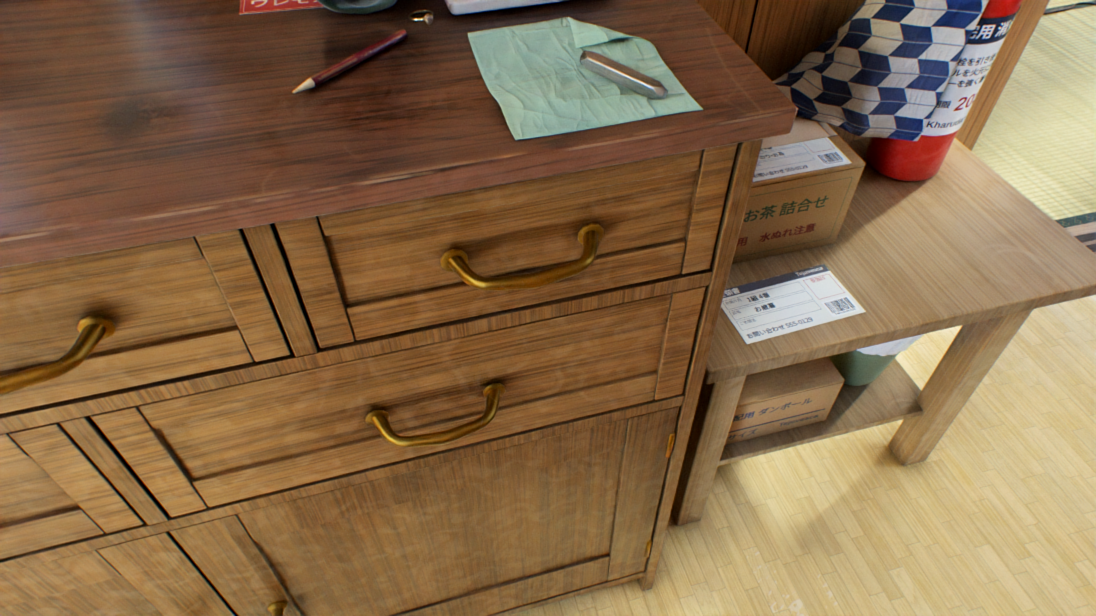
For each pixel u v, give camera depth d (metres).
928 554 1.158
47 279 0.455
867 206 1.004
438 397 0.652
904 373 1.231
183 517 0.664
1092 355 1.433
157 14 0.594
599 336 0.653
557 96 0.508
